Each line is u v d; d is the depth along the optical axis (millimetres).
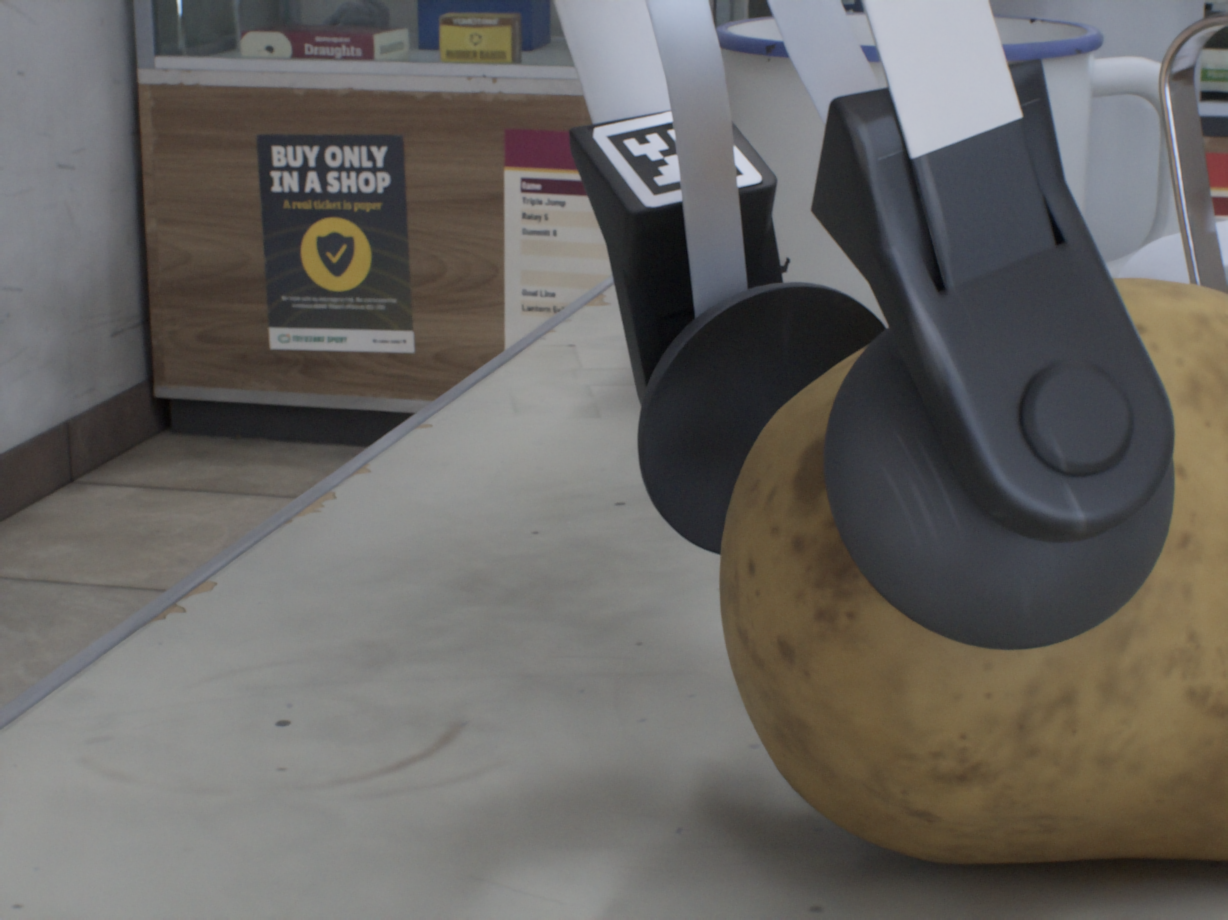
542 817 336
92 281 3323
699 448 344
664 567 446
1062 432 249
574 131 337
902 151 250
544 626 414
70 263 3259
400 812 338
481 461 517
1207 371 292
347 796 344
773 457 300
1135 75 587
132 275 3441
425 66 3267
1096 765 289
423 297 3347
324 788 346
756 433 349
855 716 289
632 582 437
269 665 396
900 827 306
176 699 381
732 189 328
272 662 397
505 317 3324
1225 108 3026
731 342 340
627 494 492
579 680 389
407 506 484
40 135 3158
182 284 3431
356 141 3316
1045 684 281
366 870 320
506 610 422
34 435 3190
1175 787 296
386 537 464
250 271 3401
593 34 341
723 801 342
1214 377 292
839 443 267
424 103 3280
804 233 550
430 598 429
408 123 3292
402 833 331
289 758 357
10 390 3121
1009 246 254
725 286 337
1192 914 307
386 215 3331
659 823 334
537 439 535
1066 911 307
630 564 447
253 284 3405
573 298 3294
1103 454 249
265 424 3485
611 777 350
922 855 314
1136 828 308
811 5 276
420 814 337
